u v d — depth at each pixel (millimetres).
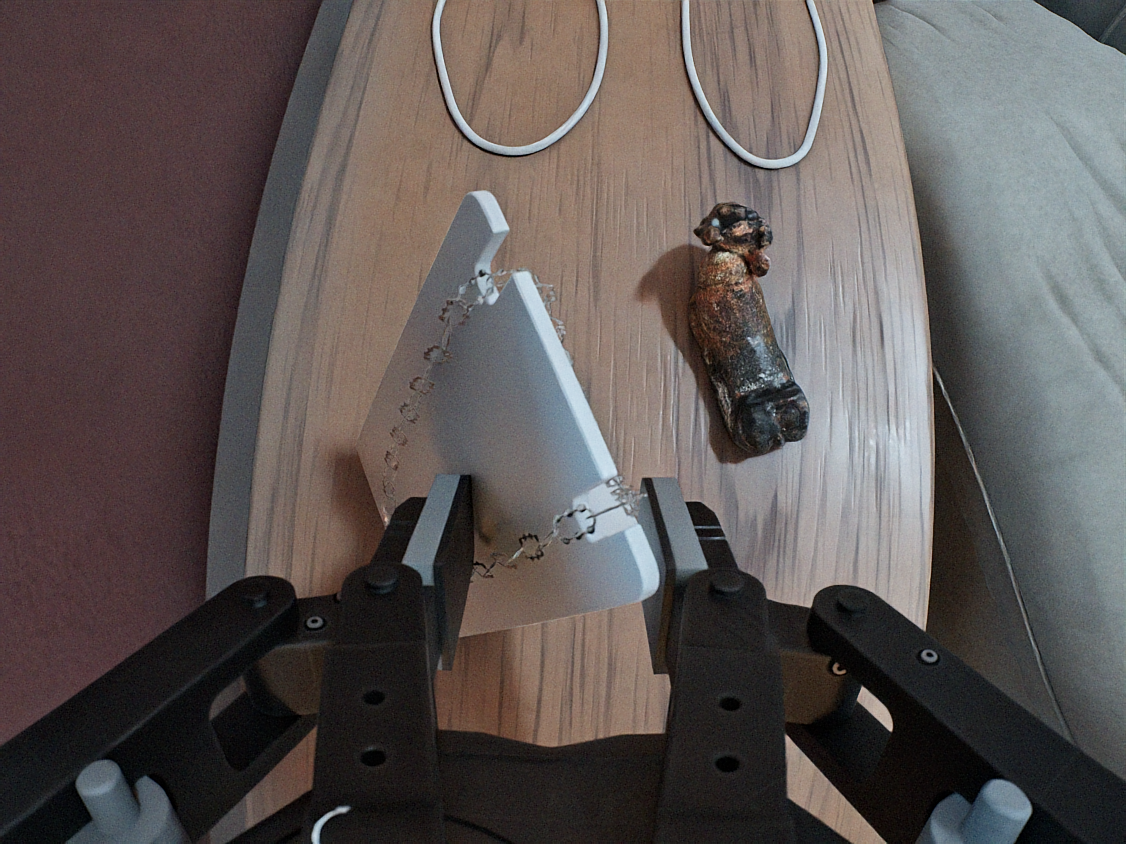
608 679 214
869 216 232
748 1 254
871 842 193
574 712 214
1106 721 372
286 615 89
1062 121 361
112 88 158
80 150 150
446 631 108
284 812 57
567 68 255
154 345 201
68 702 64
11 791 52
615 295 236
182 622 83
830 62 245
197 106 203
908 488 215
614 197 243
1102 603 352
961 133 382
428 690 68
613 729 211
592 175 245
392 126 258
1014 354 382
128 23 158
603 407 230
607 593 102
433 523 116
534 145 246
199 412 232
